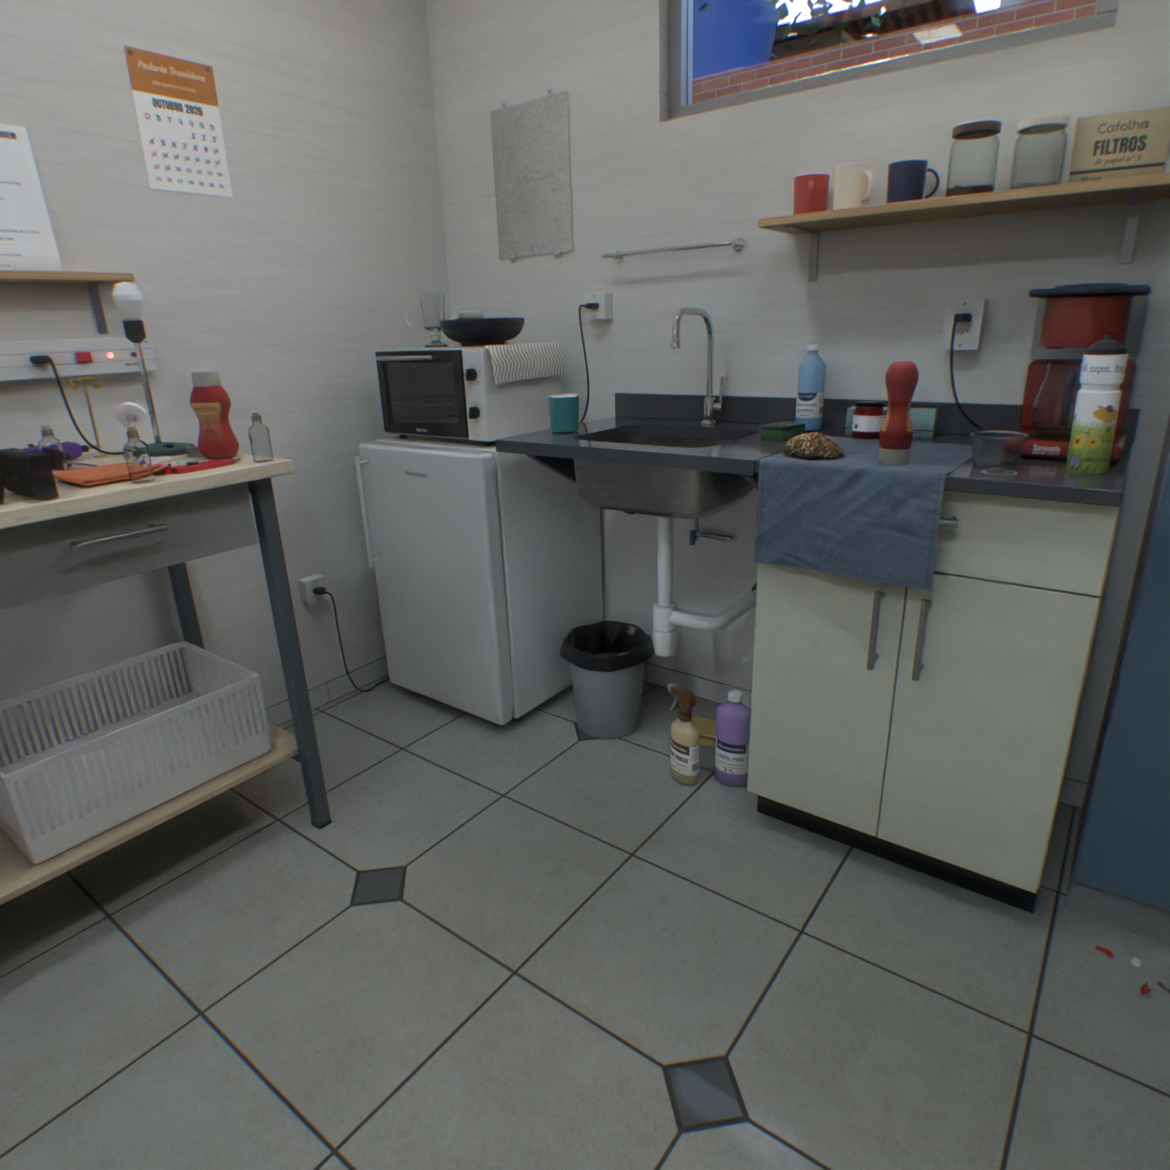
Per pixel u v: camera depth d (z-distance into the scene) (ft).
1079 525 3.798
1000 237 5.040
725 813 5.880
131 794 4.859
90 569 4.201
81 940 4.800
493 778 6.458
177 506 4.535
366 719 7.532
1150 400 4.792
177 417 6.170
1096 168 4.457
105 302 5.591
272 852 5.603
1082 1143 3.390
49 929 4.900
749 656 7.239
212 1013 4.248
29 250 5.082
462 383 6.447
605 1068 3.861
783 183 5.802
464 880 5.253
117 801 4.793
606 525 7.859
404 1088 3.787
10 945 4.770
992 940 4.561
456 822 5.887
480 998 4.303
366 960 4.594
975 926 4.674
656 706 7.592
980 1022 4.023
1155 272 4.592
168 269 5.909
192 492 4.595
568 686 7.816
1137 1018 3.994
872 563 4.380
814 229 5.590
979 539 4.112
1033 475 3.983
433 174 7.821
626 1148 3.468
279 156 6.467
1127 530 5.072
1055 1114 3.526
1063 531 3.851
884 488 4.234
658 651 6.515
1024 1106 3.572
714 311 6.454
